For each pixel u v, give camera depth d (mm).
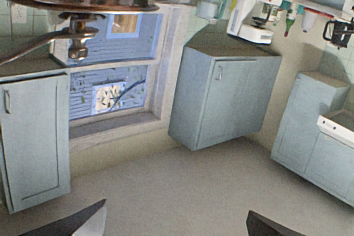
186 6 2047
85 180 2066
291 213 2449
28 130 1311
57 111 1402
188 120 2453
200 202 2255
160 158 2574
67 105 1455
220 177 2592
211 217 2156
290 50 2814
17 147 1295
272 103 3065
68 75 1378
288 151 2736
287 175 2917
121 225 1841
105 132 2088
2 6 1166
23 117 1258
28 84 1201
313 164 2632
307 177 2696
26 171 1393
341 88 2449
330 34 2498
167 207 2108
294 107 2594
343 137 2301
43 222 1630
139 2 171
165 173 2422
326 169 2590
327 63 2665
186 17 2146
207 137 2564
